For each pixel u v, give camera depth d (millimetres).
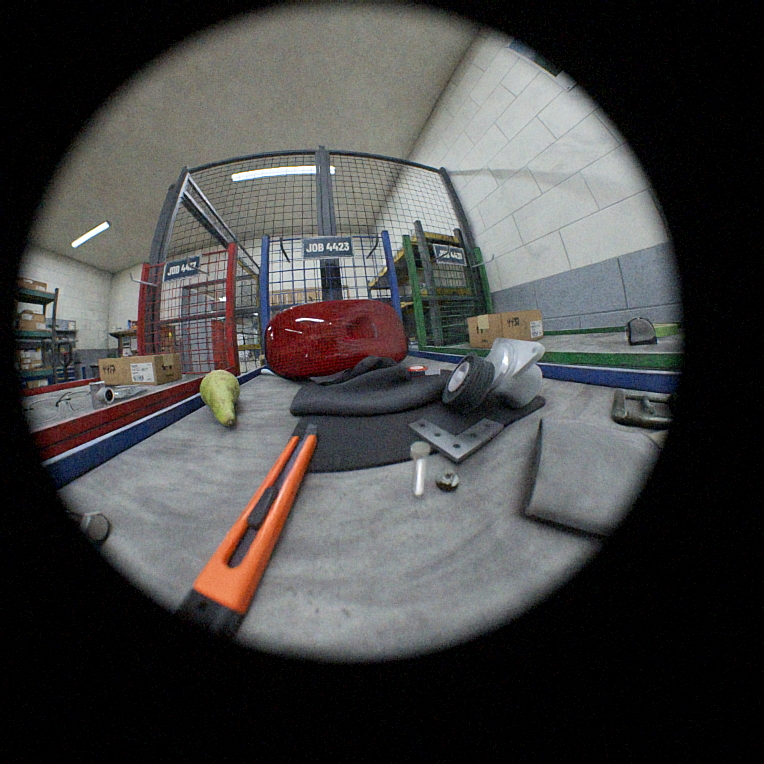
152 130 449
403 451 108
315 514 63
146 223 1370
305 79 545
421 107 778
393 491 75
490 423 107
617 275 213
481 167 678
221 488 72
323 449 121
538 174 392
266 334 403
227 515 53
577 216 307
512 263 700
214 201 1579
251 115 739
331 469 97
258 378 440
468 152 712
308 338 406
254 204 1862
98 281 1558
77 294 1109
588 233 286
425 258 952
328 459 108
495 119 425
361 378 257
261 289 605
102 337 1699
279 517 52
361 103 787
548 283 520
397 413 173
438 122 804
